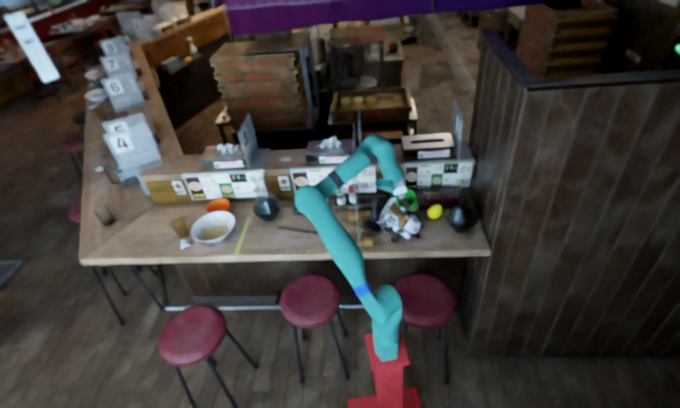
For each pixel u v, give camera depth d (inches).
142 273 114.87
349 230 70.88
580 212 57.84
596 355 82.30
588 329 76.50
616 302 70.75
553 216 58.60
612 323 74.85
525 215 58.78
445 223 70.01
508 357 84.37
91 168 98.08
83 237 76.38
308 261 88.57
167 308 92.89
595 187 54.82
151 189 80.45
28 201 151.69
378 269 89.04
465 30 277.59
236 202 80.92
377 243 67.57
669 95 45.87
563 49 99.82
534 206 57.58
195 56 189.84
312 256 67.20
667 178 53.22
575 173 53.50
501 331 78.54
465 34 270.14
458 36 268.00
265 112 113.48
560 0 113.14
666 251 61.96
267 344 92.30
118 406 83.71
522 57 119.60
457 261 85.91
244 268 91.37
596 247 62.24
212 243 71.51
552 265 65.42
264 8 92.22
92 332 99.68
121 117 110.51
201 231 72.43
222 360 90.07
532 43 111.54
